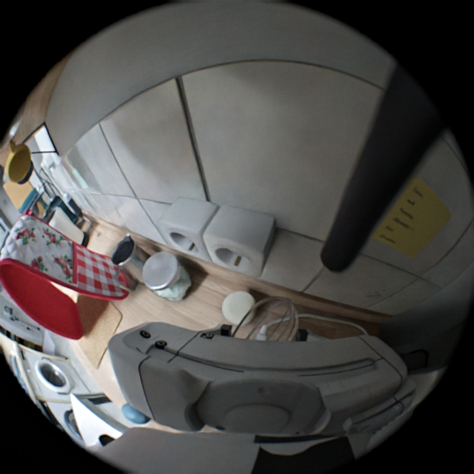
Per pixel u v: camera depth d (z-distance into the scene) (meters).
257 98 0.067
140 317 0.311
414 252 0.079
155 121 0.101
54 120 0.104
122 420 0.490
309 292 0.248
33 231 0.133
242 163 0.114
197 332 0.110
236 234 0.139
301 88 0.050
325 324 0.260
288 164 0.099
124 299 0.340
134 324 0.301
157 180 0.172
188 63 0.056
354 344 0.073
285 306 0.298
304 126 0.071
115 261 0.301
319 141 0.074
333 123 0.059
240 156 0.110
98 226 0.544
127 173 0.182
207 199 0.170
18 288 0.082
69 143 0.175
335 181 0.090
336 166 0.081
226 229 0.143
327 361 0.063
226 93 0.069
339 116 0.053
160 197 0.201
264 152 0.099
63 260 0.198
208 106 0.081
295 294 0.263
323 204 0.111
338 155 0.074
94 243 0.484
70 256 0.235
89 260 0.283
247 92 0.065
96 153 0.165
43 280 0.204
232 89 0.065
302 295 0.260
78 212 0.368
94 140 0.140
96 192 0.297
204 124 0.095
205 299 0.328
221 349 0.088
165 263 0.288
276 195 0.127
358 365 0.051
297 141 0.081
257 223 0.143
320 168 0.089
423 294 0.097
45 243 0.163
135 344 0.071
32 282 0.147
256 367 0.068
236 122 0.086
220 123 0.091
